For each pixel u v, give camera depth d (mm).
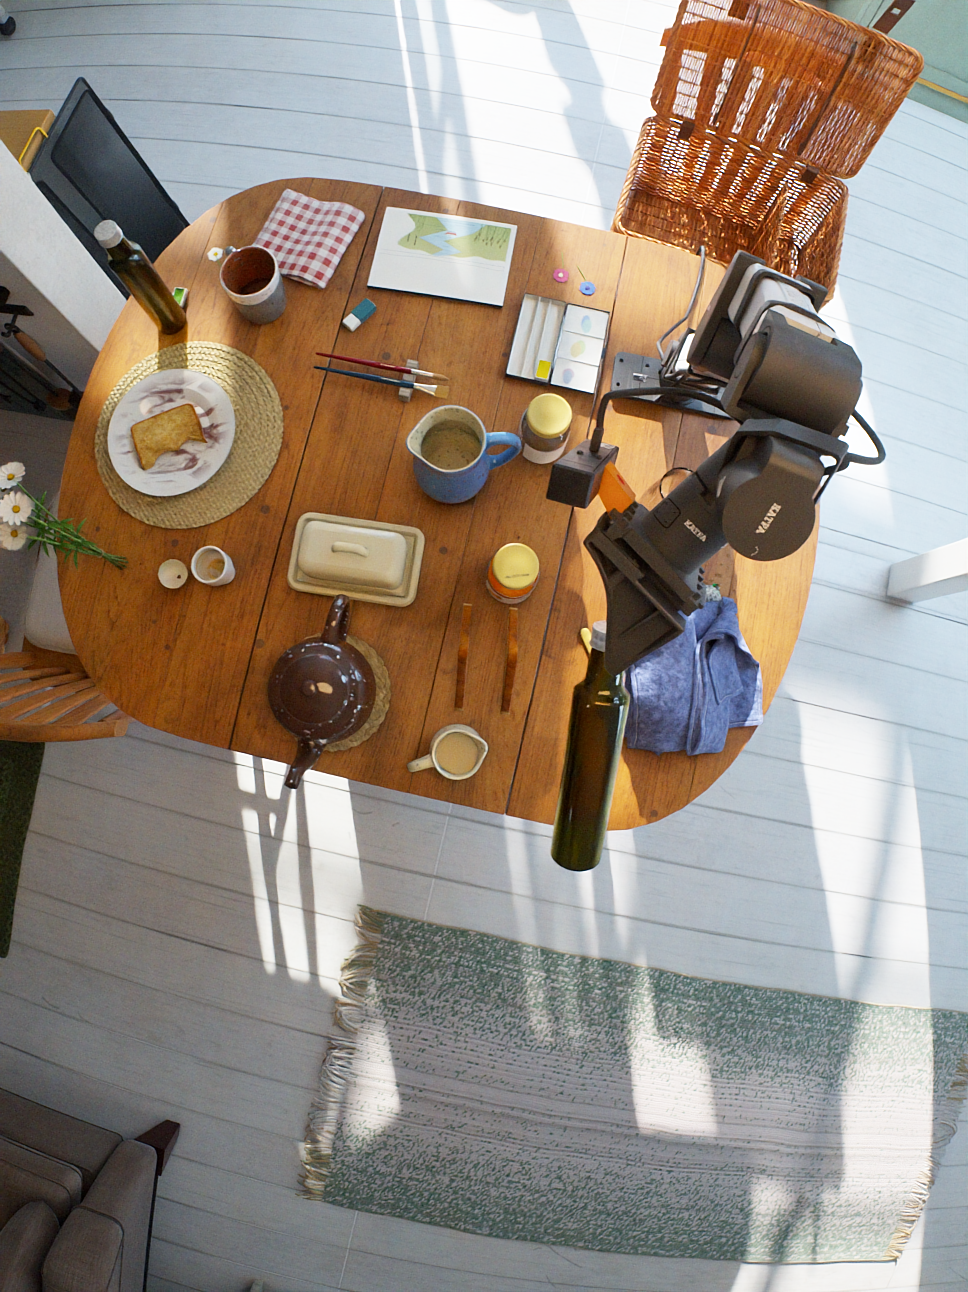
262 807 1704
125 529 1003
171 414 993
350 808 1708
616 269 1045
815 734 1739
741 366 453
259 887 1689
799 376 425
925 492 1796
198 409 1006
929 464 1802
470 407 1023
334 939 1681
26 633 1272
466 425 908
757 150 1166
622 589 535
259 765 1712
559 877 1702
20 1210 1149
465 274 1031
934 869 1714
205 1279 1591
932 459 1804
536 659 995
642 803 983
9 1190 1176
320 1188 1618
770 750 1734
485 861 1703
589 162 1858
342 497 1009
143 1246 1416
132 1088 1638
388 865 1699
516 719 988
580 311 1027
